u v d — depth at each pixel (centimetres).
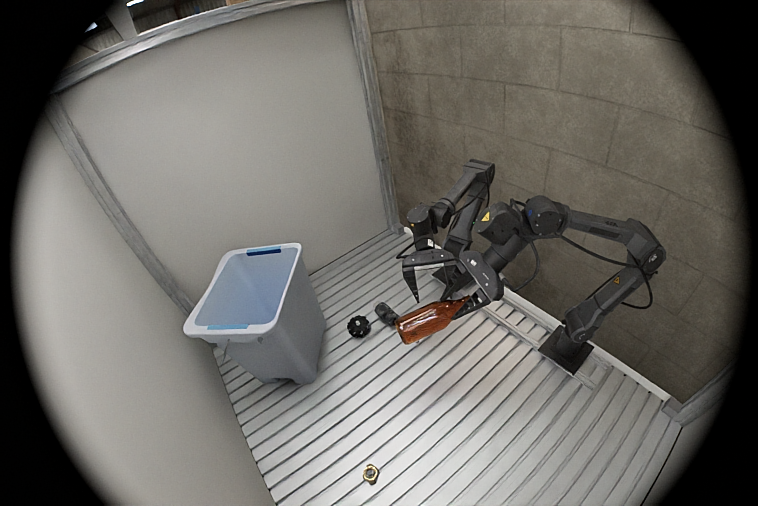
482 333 95.5
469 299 63.1
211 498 42.6
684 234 76.7
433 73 132.2
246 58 77.5
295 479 70.3
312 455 74.9
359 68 99.2
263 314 104.4
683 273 81.6
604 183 93.9
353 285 121.4
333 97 99.7
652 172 77.9
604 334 122.9
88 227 55.2
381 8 133.1
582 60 78.5
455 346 94.4
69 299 37.0
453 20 107.3
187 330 70.4
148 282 79.2
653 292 94.4
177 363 68.0
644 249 51.7
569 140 97.3
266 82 84.4
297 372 85.9
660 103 66.1
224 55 73.6
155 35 58.5
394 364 93.9
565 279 129.4
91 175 63.8
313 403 86.5
